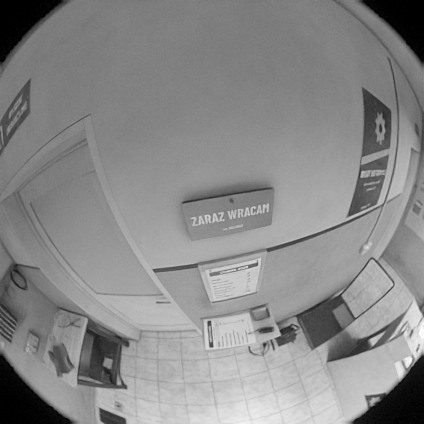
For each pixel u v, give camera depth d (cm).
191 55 19.6
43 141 20.0
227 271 50.8
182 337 127.8
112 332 103.2
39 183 37.1
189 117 27.1
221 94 25.3
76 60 11.9
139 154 29.3
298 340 100.8
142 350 107.6
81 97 18.7
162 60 19.3
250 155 33.0
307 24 11.6
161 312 104.4
